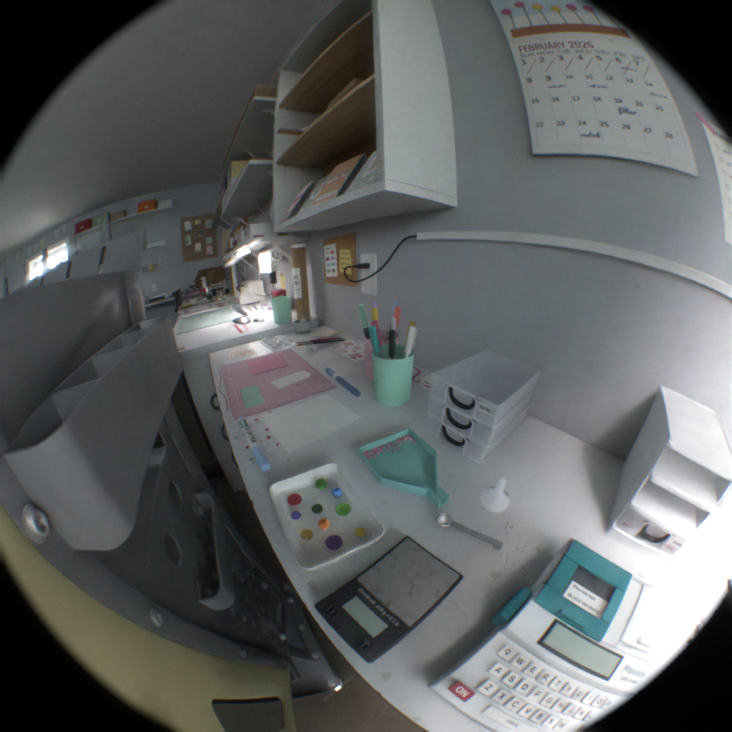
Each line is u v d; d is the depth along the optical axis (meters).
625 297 0.239
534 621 0.100
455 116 0.335
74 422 0.057
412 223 0.522
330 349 0.750
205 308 1.458
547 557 0.180
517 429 0.387
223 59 0.564
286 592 0.570
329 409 0.461
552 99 0.184
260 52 0.617
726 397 0.105
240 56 0.595
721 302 0.100
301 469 0.327
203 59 0.485
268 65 0.773
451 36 0.215
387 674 0.099
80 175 0.829
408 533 0.238
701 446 0.096
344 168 0.466
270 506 0.266
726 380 0.105
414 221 0.516
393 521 0.253
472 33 0.182
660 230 0.160
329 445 0.374
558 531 0.205
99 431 0.076
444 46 0.245
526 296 0.374
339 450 0.364
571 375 0.340
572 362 0.335
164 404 0.179
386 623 0.139
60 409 0.072
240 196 1.038
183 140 1.378
